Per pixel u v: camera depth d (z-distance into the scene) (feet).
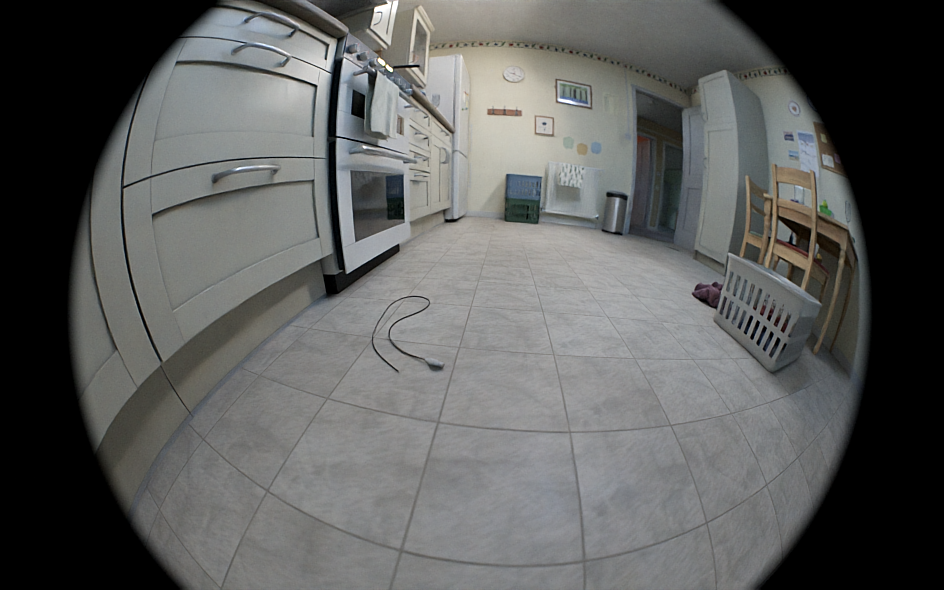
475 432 1.109
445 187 6.463
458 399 1.303
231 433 0.841
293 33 0.623
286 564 0.387
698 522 0.470
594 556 0.520
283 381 1.289
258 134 0.954
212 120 0.550
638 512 0.641
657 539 0.494
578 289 2.774
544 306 2.342
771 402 0.865
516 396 1.325
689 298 2.743
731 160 3.152
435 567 0.535
